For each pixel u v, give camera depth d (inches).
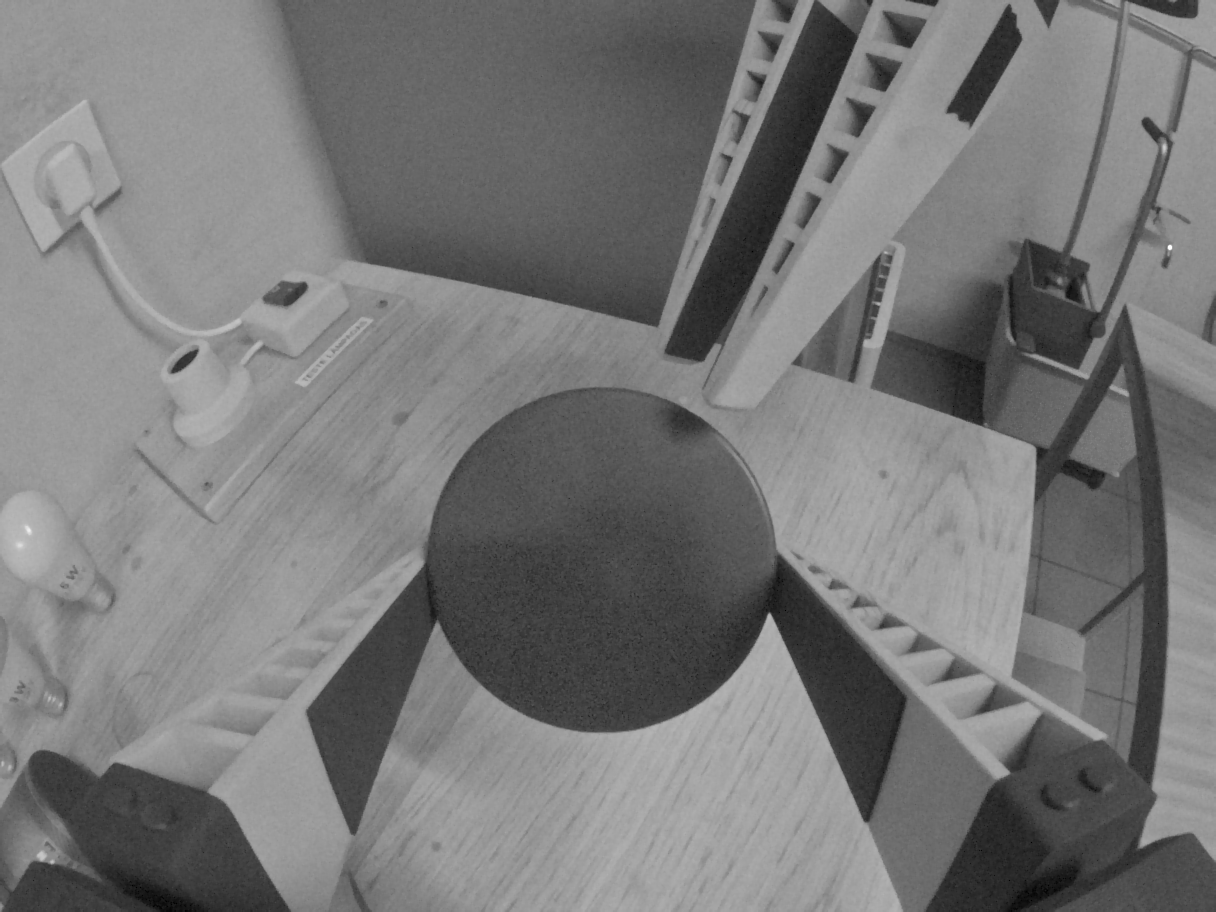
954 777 2.12
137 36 10.17
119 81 10.46
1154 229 39.15
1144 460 15.69
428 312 17.62
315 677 2.86
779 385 14.24
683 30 10.76
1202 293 39.16
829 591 4.16
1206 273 37.51
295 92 16.60
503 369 15.53
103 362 13.72
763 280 4.11
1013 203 47.75
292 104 16.74
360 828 8.44
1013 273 50.10
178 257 15.20
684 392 14.37
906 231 57.15
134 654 10.70
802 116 4.11
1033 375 44.66
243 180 16.37
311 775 2.52
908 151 3.42
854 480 12.27
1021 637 36.56
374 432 14.56
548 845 8.26
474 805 8.76
